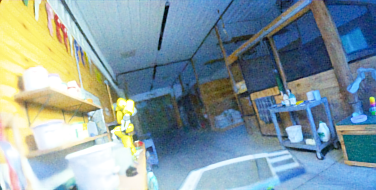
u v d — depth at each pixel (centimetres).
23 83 105.8
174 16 461.1
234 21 602.0
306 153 284.5
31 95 97.8
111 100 456.4
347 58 242.7
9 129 82.2
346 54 243.5
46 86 97.3
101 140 275.2
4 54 88.4
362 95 230.2
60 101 132.7
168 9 401.8
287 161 115.5
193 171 148.0
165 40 593.4
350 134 190.1
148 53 661.2
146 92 1463.8
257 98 444.5
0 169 63.8
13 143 81.9
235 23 620.6
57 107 148.5
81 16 334.9
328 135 256.3
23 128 95.1
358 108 203.4
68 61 211.0
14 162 42.8
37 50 134.9
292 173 93.8
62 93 114.9
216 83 897.4
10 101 88.0
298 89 341.6
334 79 267.3
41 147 93.9
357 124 180.0
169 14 446.7
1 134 67.0
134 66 757.0
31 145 98.8
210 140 649.6
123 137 229.0
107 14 367.4
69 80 200.1
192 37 631.6
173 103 1508.3
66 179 130.2
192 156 500.0
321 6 253.5
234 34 728.9
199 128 1055.7
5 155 66.1
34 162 96.2
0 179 60.8
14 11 103.4
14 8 103.4
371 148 167.8
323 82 287.3
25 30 118.8
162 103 1998.4
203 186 118.1
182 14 465.0
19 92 99.1
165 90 1508.3
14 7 103.4
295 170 94.2
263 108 428.8
